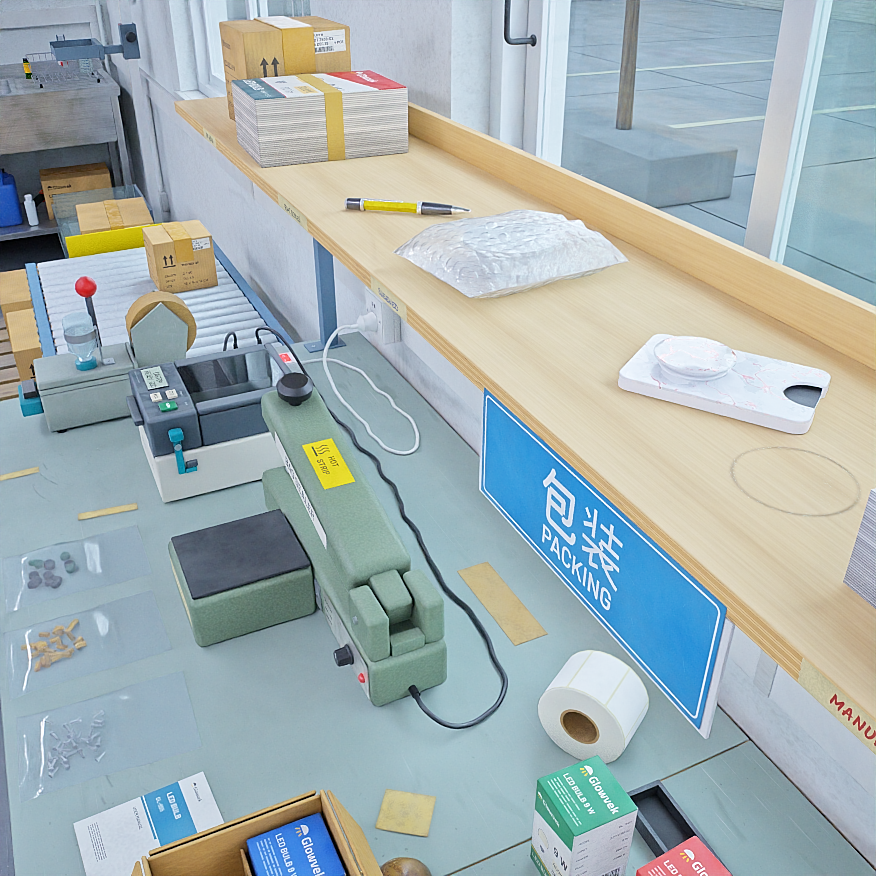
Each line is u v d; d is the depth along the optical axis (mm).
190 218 3645
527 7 1269
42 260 4604
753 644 928
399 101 1152
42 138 4207
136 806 902
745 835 874
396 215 955
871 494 413
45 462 1462
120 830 878
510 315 726
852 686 383
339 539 1029
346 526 1043
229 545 1144
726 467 532
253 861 720
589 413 588
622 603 535
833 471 528
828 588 438
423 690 1025
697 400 589
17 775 935
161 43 3383
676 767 945
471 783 930
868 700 376
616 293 766
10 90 4253
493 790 922
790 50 831
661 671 512
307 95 1104
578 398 606
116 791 919
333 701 1026
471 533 1298
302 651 1095
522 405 598
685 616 478
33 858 852
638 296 760
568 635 1118
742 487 514
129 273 2484
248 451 1372
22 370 2880
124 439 1524
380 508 1072
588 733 946
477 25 1286
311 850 728
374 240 885
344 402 1619
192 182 3423
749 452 547
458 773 941
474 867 847
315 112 1117
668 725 994
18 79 4475
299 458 1126
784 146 866
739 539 472
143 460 1467
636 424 576
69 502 1365
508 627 1130
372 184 1059
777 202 891
